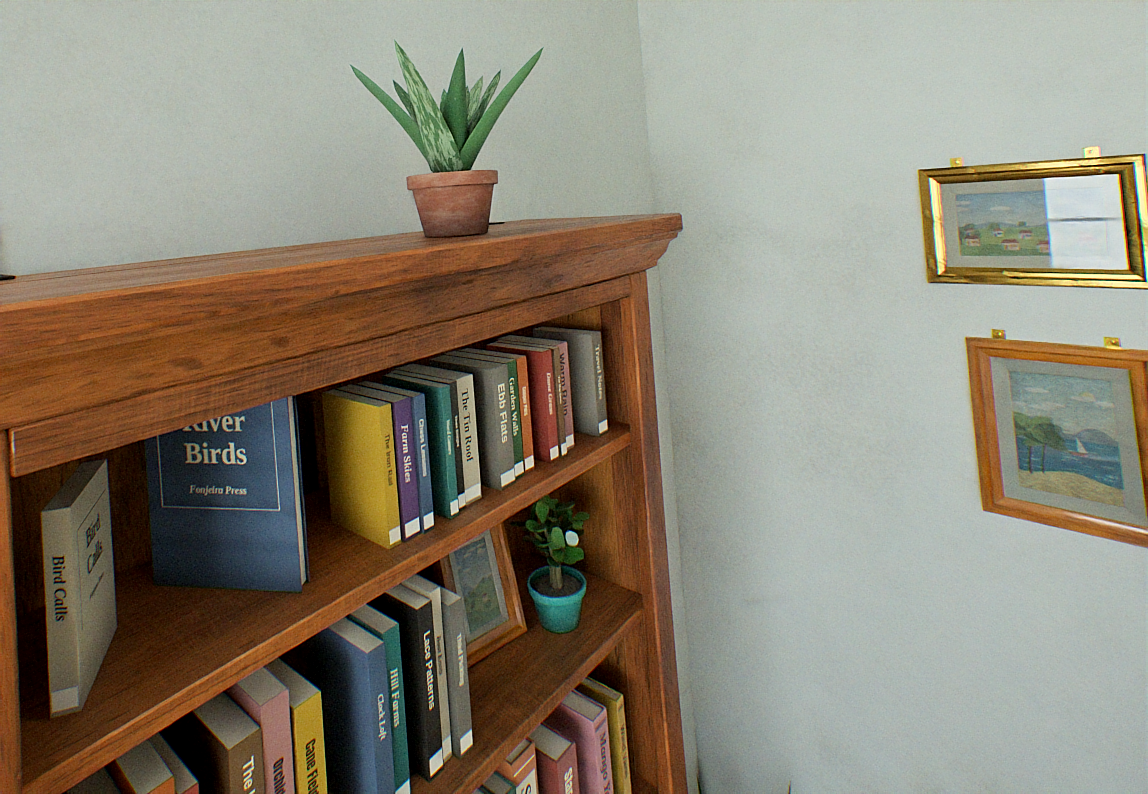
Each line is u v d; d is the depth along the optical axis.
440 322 0.729
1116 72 1.107
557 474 0.895
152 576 0.702
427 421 0.808
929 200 1.273
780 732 1.517
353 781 0.709
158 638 0.597
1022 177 1.182
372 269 0.608
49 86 0.730
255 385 0.567
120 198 0.776
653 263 1.046
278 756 0.616
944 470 1.285
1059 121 1.155
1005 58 1.202
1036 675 1.208
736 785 1.593
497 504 0.815
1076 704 1.174
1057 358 1.158
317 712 0.646
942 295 1.278
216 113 0.870
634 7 1.691
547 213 1.368
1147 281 1.079
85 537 0.548
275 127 0.931
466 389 0.831
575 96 1.471
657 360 1.651
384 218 1.061
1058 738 1.193
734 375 1.561
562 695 0.870
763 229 1.505
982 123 1.227
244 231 0.887
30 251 0.707
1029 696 1.216
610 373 1.085
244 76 0.902
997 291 1.220
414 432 0.759
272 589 0.658
